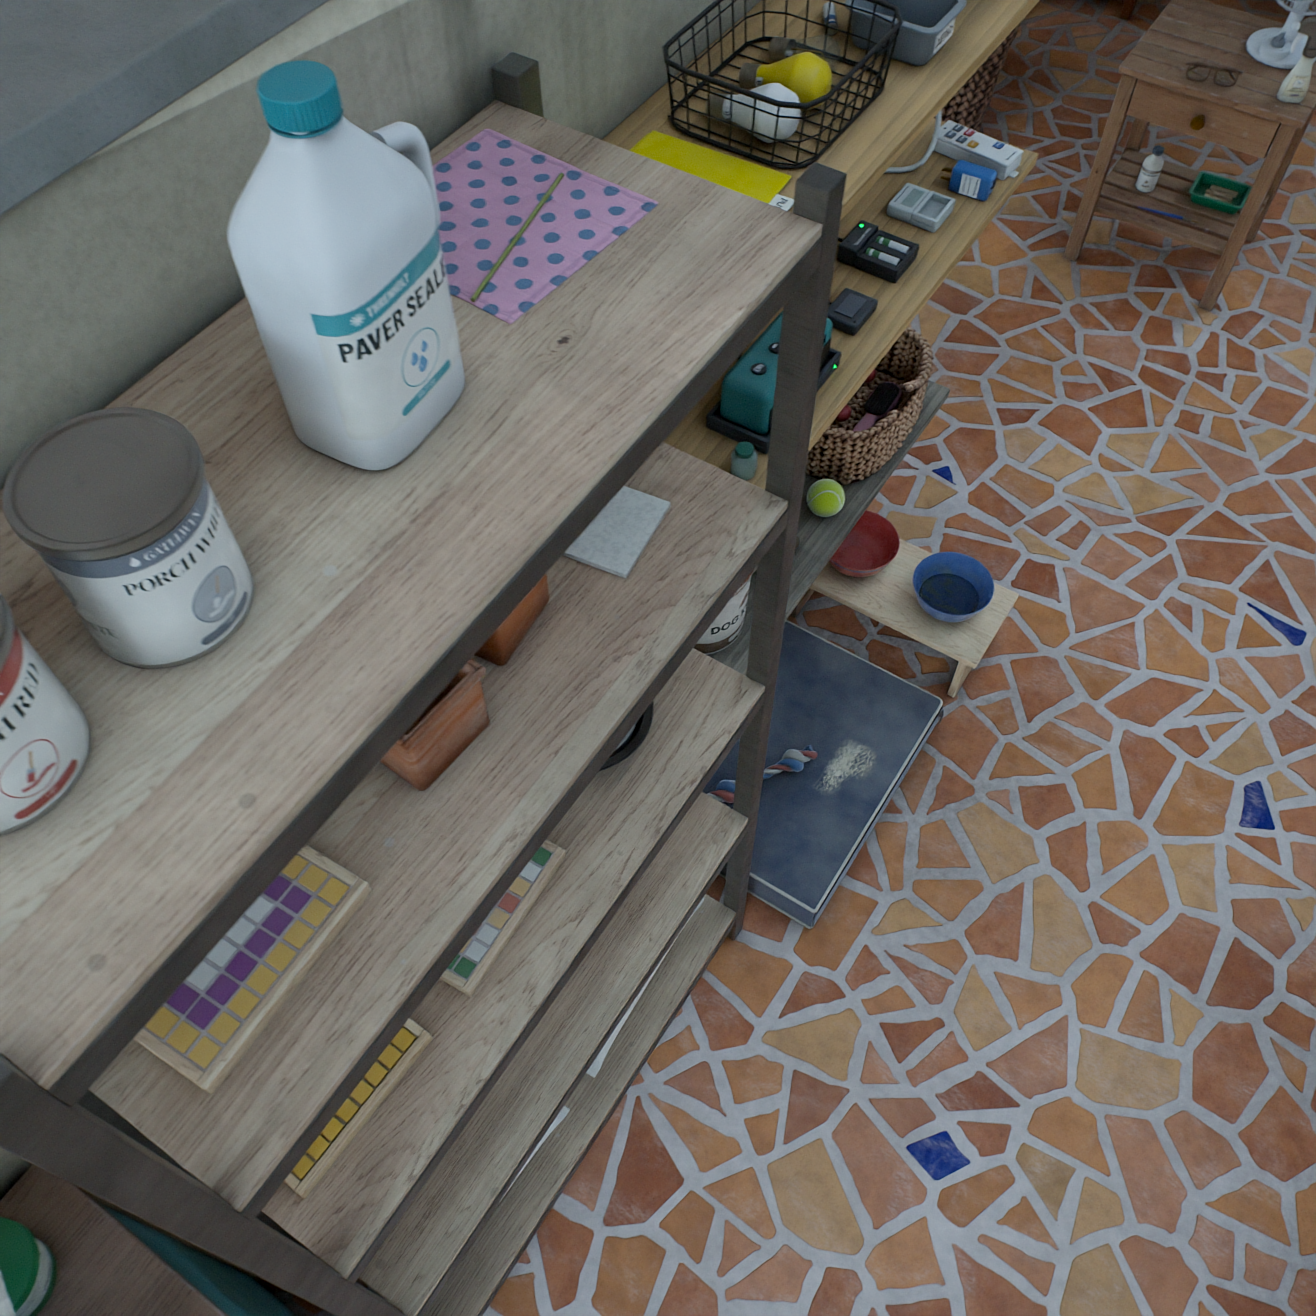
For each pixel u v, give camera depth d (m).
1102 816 2.461
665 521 1.262
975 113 3.517
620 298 0.946
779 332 1.512
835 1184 2.071
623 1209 2.052
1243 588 2.784
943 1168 2.083
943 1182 2.072
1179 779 2.505
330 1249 1.203
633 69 1.301
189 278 0.914
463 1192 1.585
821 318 1.094
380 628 0.768
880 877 2.391
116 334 0.880
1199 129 2.975
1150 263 3.446
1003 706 2.611
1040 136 3.802
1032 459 3.022
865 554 2.640
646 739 1.531
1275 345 3.247
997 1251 2.009
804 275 1.007
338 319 0.729
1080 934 2.318
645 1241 2.024
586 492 0.842
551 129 1.076
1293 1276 1.984
